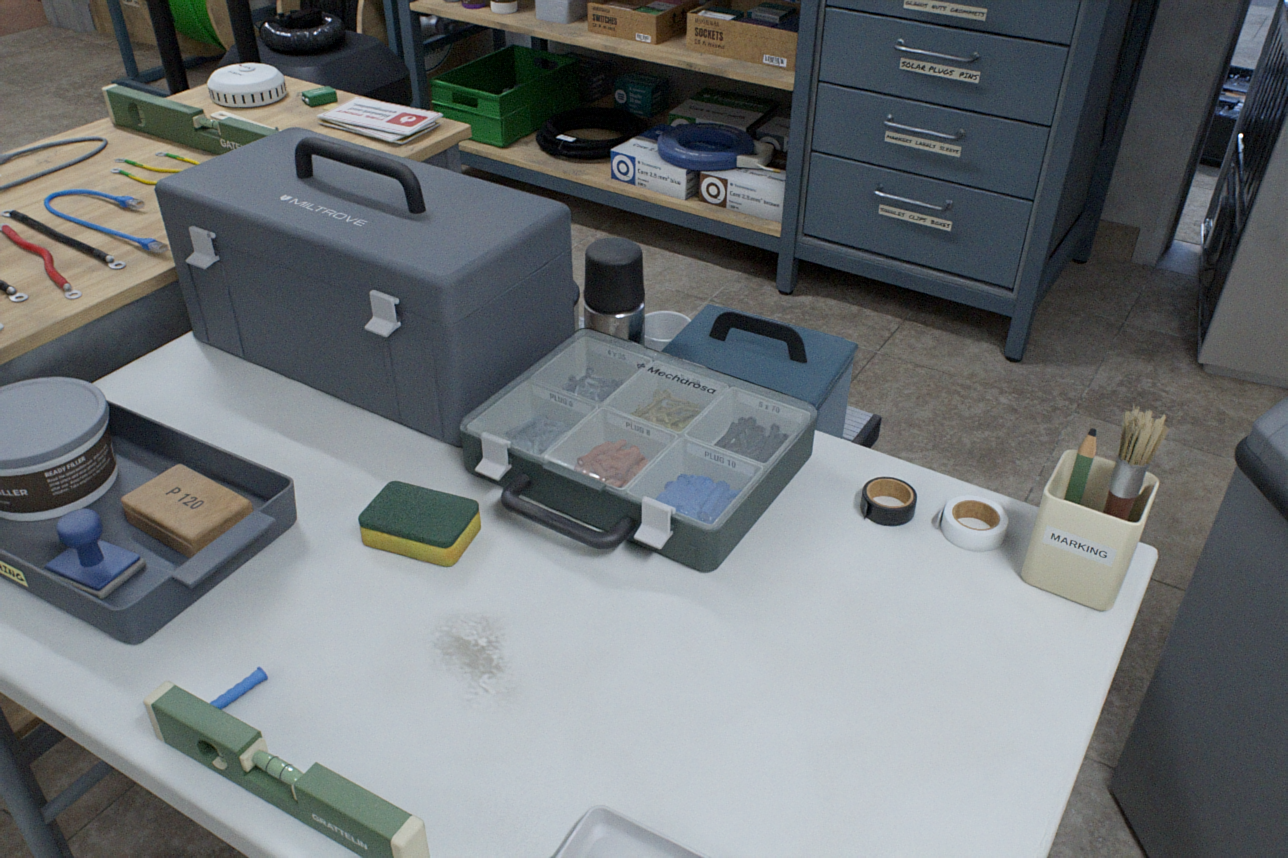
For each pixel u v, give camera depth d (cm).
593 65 339.3
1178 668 142.2
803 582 93.5
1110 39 243.5
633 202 291.6
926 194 247.9
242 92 162.7
